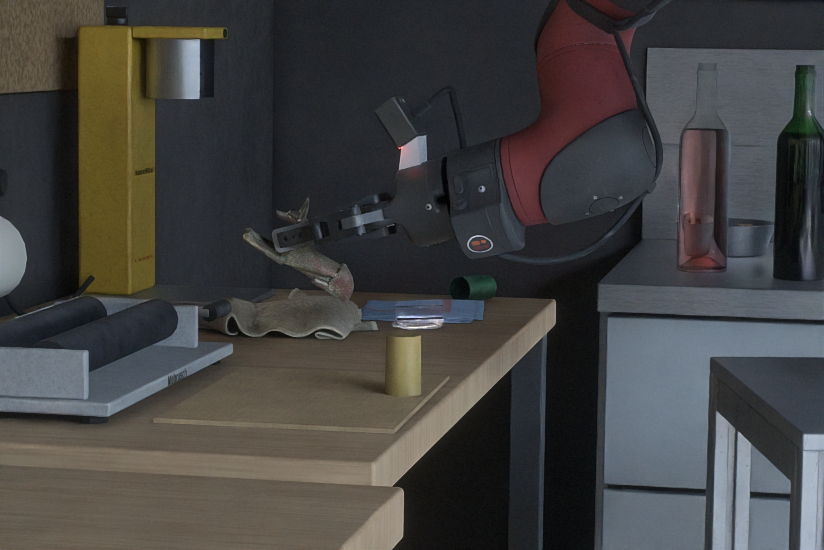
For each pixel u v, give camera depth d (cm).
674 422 295.4
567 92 188.6
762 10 353.9
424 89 366.4
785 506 293.6
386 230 194.3
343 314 240.8
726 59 355.0
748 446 227.2
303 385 201.4
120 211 264.0
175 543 140.0
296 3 369.3
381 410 188.5
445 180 193.0
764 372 219.3
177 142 318.8
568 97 188.4
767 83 354.1
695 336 293.6
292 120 371.6
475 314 255.9
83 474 161.4
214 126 337.4
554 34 190.9
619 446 297.3
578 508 368.6
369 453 171.1
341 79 369.1
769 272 309.7
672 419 295.4
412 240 192.9
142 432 178.8
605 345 298.2
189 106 324.0
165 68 261.6
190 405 189.7
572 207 187.7
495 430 370.0
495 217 186.9
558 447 368.2
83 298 212.9
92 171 264.2
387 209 191.8
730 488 228.3
